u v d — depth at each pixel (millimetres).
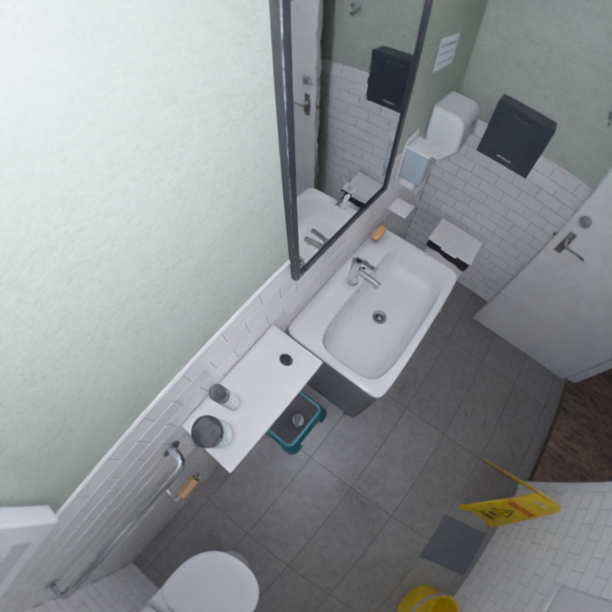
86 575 655
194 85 325
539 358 1964
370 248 1387
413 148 1092
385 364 1264
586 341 1554
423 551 1451
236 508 1557
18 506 388
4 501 348
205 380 870
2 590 303
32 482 411
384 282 1464
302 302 1207
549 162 1221
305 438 1769
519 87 1069
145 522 1129
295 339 1188
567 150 1119
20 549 343
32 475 406
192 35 273
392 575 1386
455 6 694
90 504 644
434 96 1047
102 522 757
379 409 1861
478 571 1316
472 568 1378
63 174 257
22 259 261
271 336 1043
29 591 492
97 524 733
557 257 1346
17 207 228
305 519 1546
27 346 315
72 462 506
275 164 568
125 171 323
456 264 1848
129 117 284
